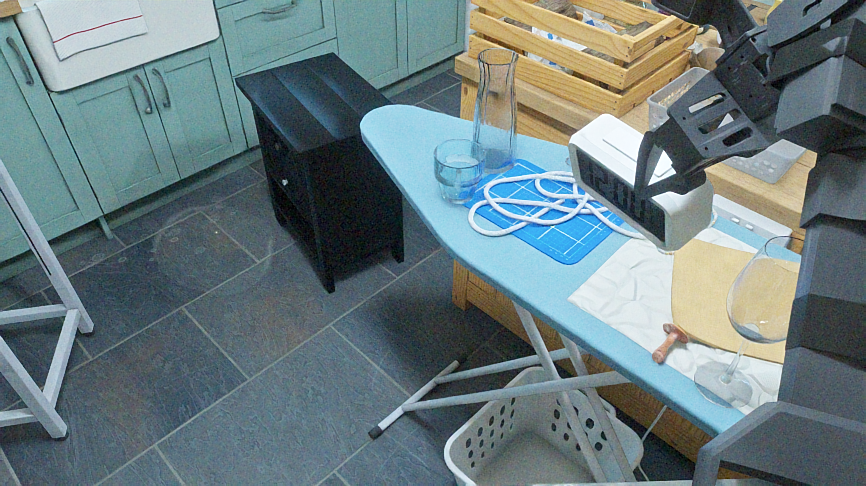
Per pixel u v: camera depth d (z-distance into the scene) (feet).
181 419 5.759
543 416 5.515
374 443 5.597
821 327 0.978
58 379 5.572
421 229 7.744
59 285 5.926
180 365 6.207
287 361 6.253
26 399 5.117
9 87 5.948
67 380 6.066
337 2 8.172
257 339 6.452
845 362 0.963
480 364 6.245
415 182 3.577
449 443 4.757
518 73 4.602
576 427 4.019
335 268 6.733
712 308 2.865
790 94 1.087
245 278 7.097
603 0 4.871
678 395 2.536
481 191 3.506
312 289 6.980
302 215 6.613
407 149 3.822
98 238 7.575
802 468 0.919
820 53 1.045
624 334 2.764
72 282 7.028
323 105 6.103
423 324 6.619
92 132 6.729
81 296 6.873
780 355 2.669
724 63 1.397
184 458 5.475
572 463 5.458
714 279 3.002
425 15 9.499
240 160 8.571
